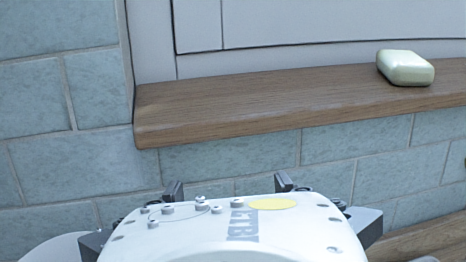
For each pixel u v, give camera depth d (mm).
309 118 353
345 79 424
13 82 300
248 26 433
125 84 330
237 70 459
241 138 380
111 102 332
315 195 170
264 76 441
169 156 370
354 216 176
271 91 392
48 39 294
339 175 432
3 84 298
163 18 411
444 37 506
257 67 464
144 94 397
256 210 145
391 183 462
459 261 496
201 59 443
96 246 163
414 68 385
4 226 356
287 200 160
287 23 442
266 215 139
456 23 500
